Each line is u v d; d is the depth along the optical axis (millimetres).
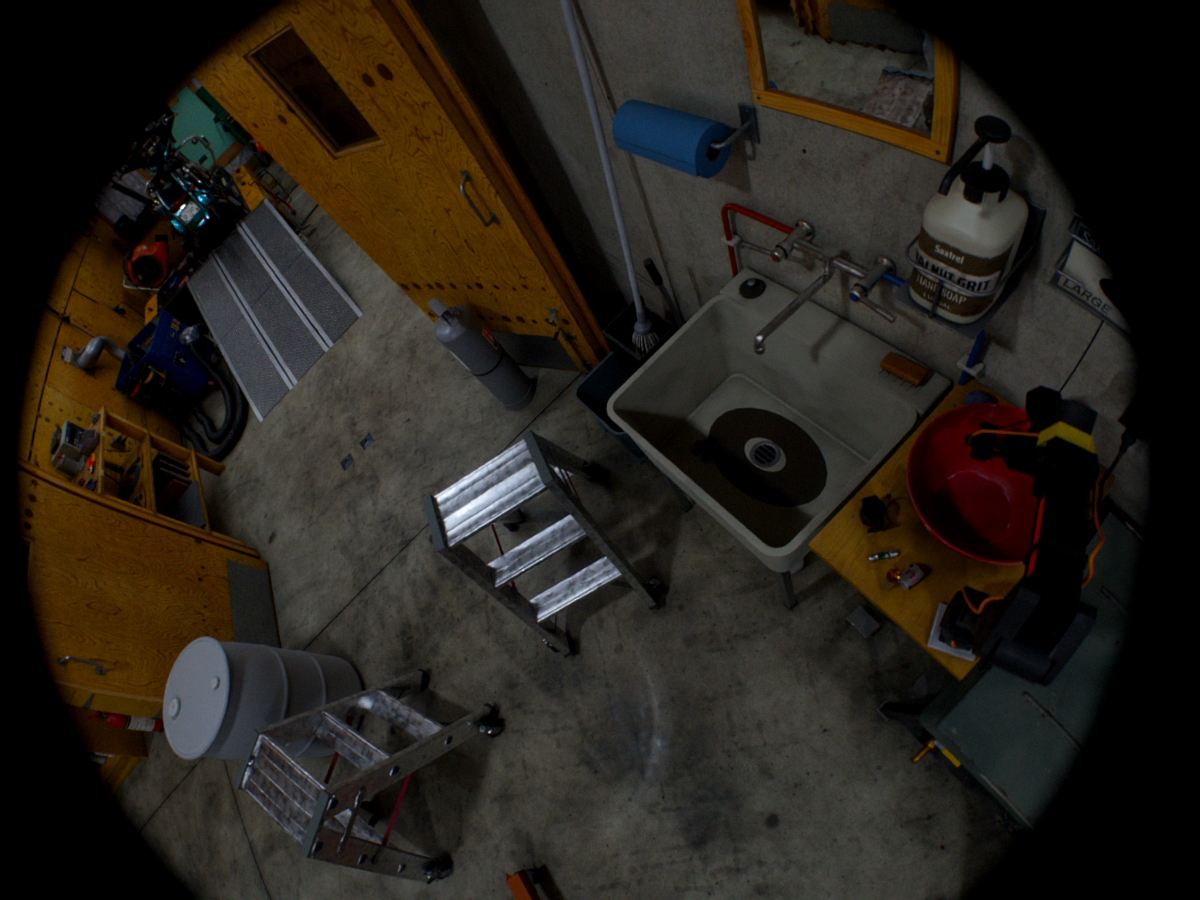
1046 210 569
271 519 3087
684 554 1973
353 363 3370
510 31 1255
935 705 924
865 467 1014
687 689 1778
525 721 1961
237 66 1293
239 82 1366
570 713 1906
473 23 1352
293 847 2130
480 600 2256
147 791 2670
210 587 2435
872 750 1482
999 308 703
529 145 1801
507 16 1201
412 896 1841
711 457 1497
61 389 3007
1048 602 438
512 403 2556
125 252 5576
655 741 1751
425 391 2954
